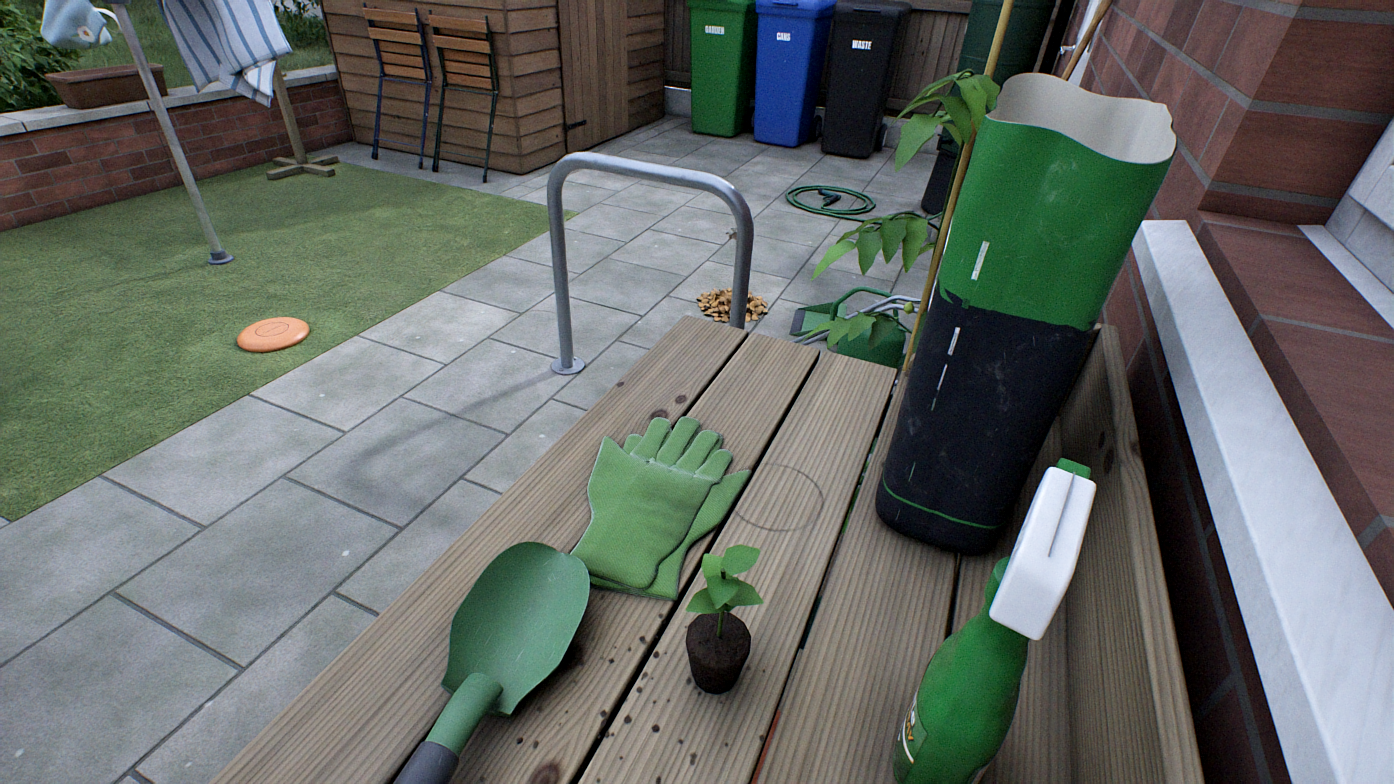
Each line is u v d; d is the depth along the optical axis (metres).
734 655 0.441
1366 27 0.549
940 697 0.369
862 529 0.604
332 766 0.414
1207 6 0.852
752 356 0.848
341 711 0.443
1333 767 0.228
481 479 1.872
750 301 2.821
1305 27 0.564
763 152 4.942
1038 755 0.440
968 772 0.371
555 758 0.424
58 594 1.498
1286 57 0.578
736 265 1.854
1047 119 0.585
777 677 0.478
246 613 1.479
